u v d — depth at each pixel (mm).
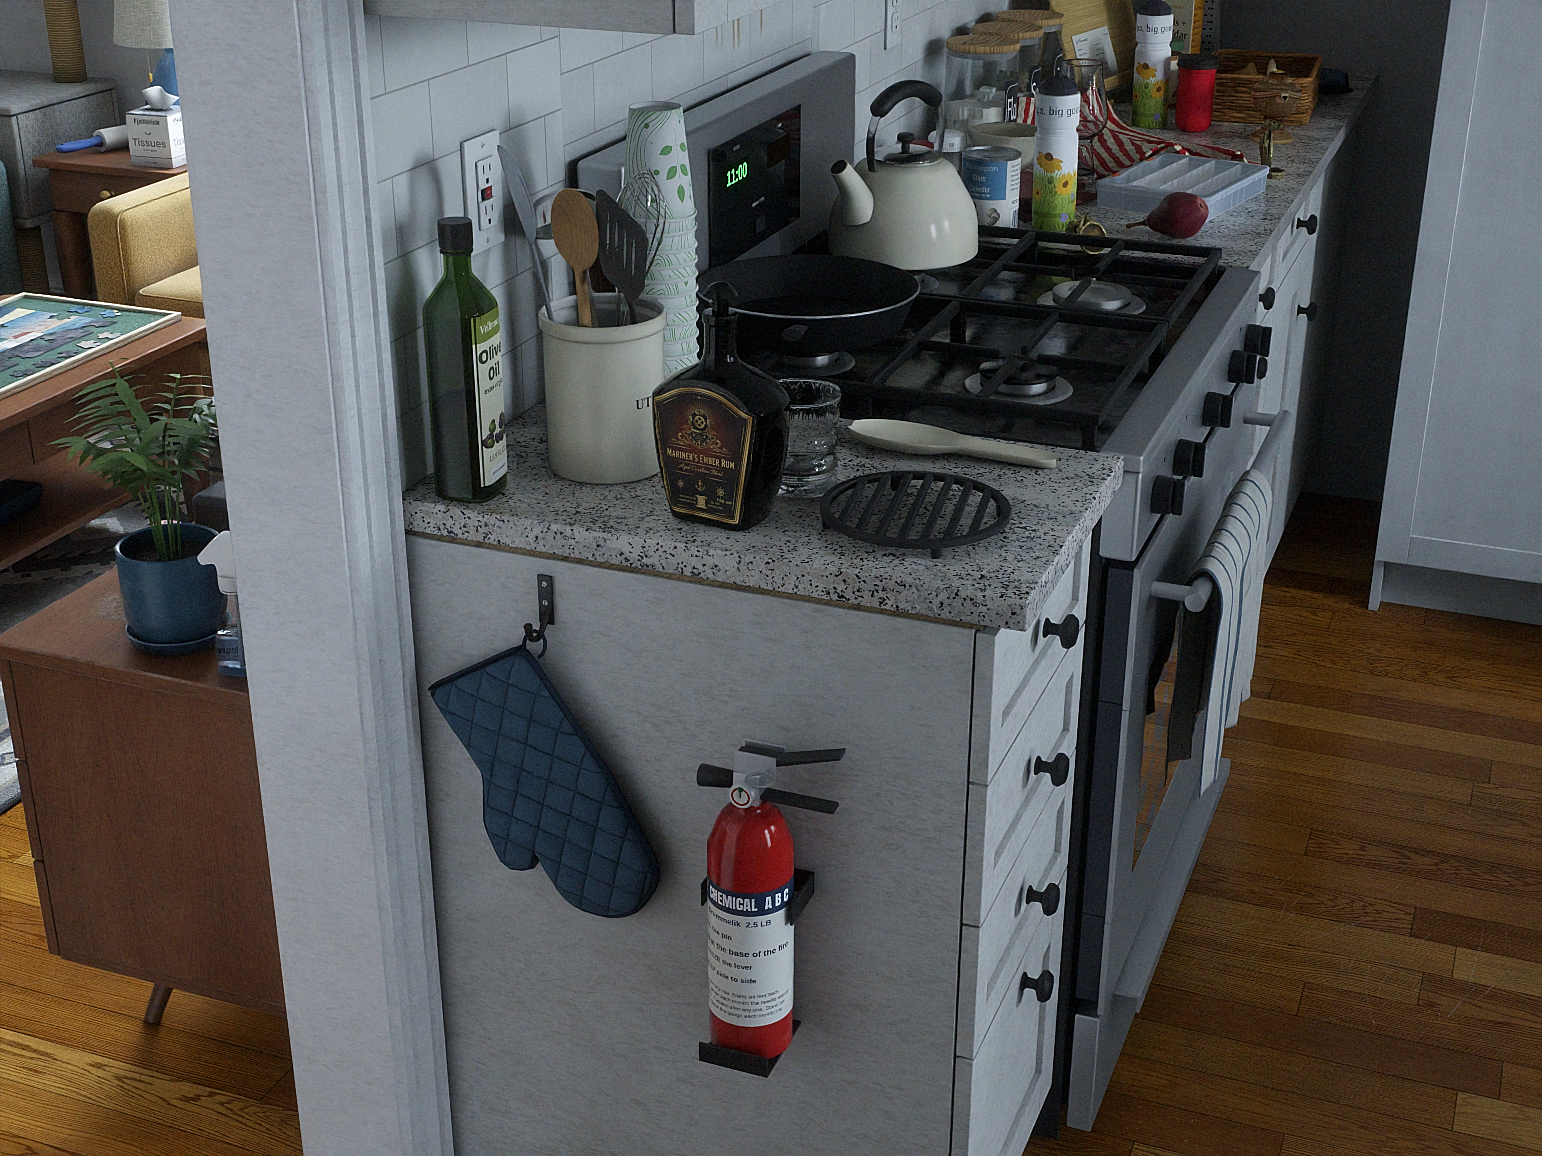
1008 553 1831
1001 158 2804
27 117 4858
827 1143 2062
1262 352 2655
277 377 1846
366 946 2085
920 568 1800
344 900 2072
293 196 1764
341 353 1818
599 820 1963
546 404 1993
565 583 1914
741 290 2432
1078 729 2209
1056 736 2138
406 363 1932
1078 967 2345
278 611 1954
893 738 1844
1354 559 4098
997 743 1839
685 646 1891
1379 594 3858
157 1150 2456
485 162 1998
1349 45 4048
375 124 1819
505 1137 2234
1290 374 3629
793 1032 1989
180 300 4325
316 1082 2194
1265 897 2967
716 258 2425
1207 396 2394
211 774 2338
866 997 1971
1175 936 2875
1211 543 2275
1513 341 3574
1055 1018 2353
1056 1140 2475
